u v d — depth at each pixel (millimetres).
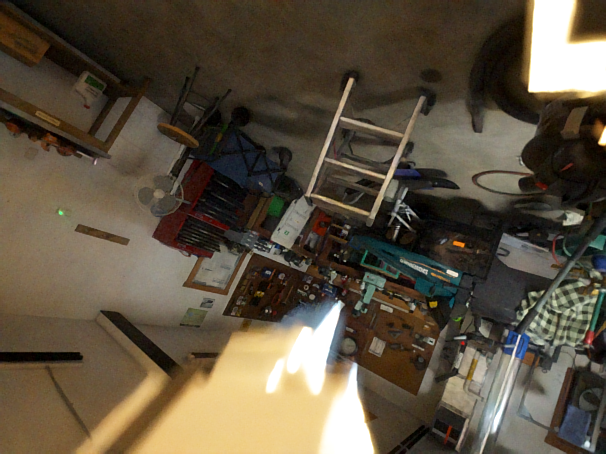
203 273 4844
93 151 2783
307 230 5641
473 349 4539
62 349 2871
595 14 317
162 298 4398
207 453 51
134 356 3215
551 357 4403
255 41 1890
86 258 3535
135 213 3820
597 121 1028
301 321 104
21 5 2590
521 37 1214
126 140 3540
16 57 2537
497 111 1681
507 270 2522
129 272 3948
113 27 2366
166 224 3952
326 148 1852
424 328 5330
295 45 1789
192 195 3939
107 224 3612
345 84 1829
